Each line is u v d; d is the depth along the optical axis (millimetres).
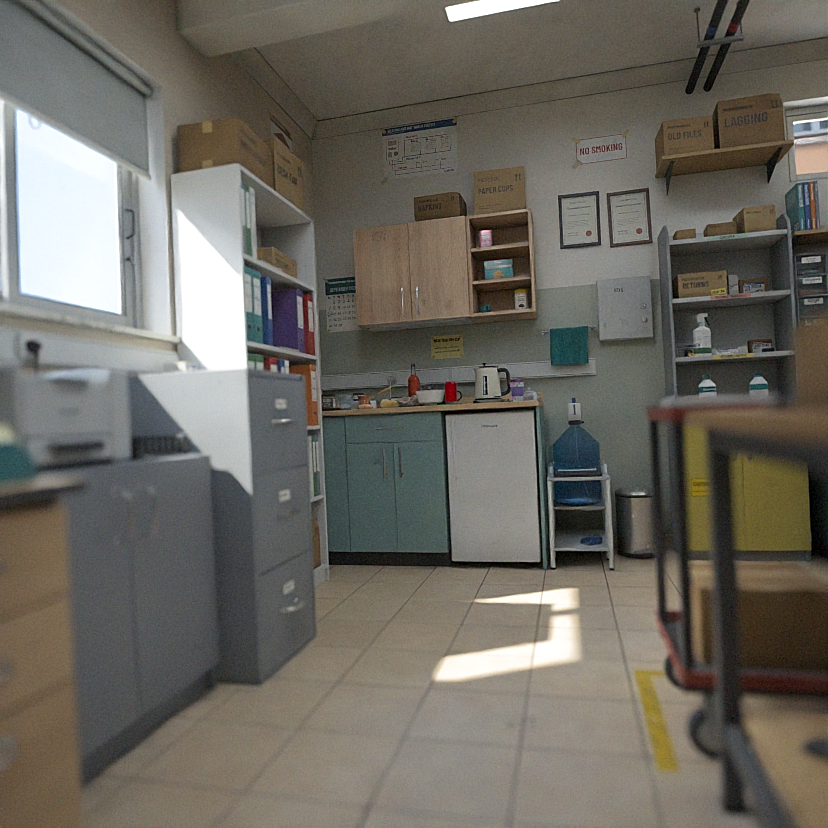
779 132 3262
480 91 3840
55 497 1127
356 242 3825
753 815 1228
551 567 3283
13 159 2047
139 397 2081
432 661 2115
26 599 1039
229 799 1371
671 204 3659
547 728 1624
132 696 1571
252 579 1979
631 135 3713
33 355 1850
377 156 4106
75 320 2049
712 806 1265
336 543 3549
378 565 3559
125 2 2405
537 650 2170
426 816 1283
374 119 4073
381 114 4041
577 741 1551
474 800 1330
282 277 2964
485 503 3357
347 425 3532
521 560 3311
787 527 3169
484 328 3933
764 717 1227
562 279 3815
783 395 3414
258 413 2046
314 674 2049
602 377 3758
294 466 2296
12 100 1937
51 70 2110
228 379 1999
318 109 3972
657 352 3680
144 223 2637
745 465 3218
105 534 1510
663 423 3672
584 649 2157
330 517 3558
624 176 3724
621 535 3503
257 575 1987
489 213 3643
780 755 1089
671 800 1293
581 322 3787
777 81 3515
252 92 3413
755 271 3522
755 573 1588
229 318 2560
